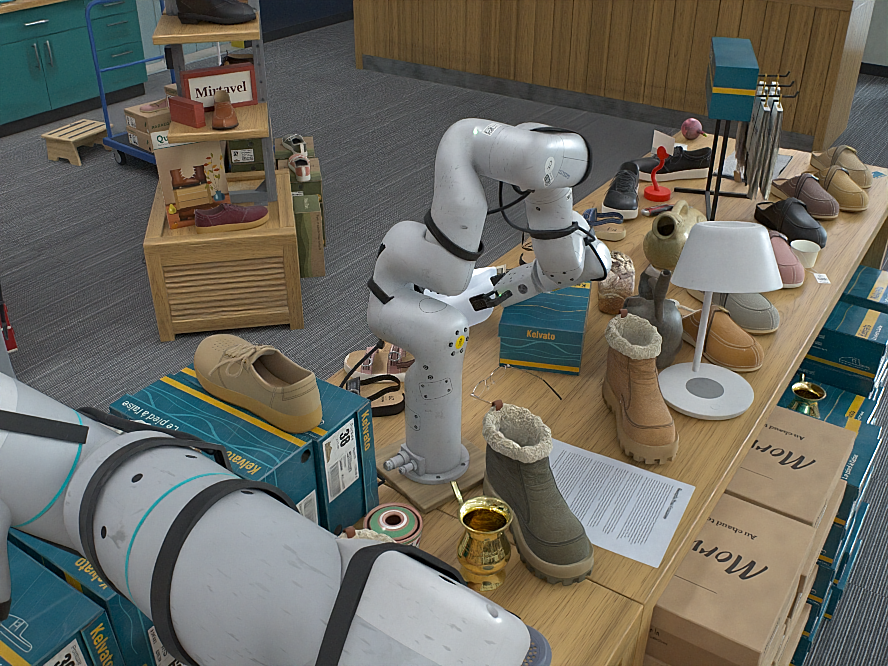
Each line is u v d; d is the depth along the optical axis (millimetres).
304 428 1274
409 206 4597
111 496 564
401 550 447
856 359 2356
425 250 1347
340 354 3362
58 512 654
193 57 7351
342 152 5310
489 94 6387
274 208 3558
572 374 1800
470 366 1831
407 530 1297
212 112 3278
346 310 3653
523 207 4590
